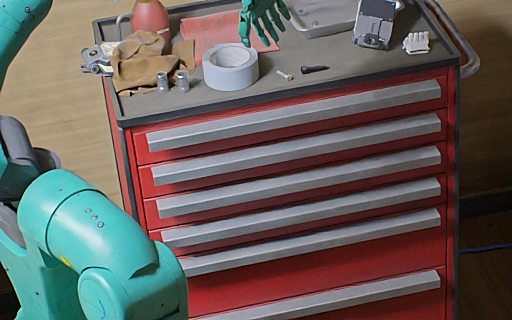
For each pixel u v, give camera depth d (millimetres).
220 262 2687
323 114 2541
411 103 2615
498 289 3416
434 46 2630
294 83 2557
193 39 2718
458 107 2641
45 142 3244
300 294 2836
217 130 2508
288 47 2675
